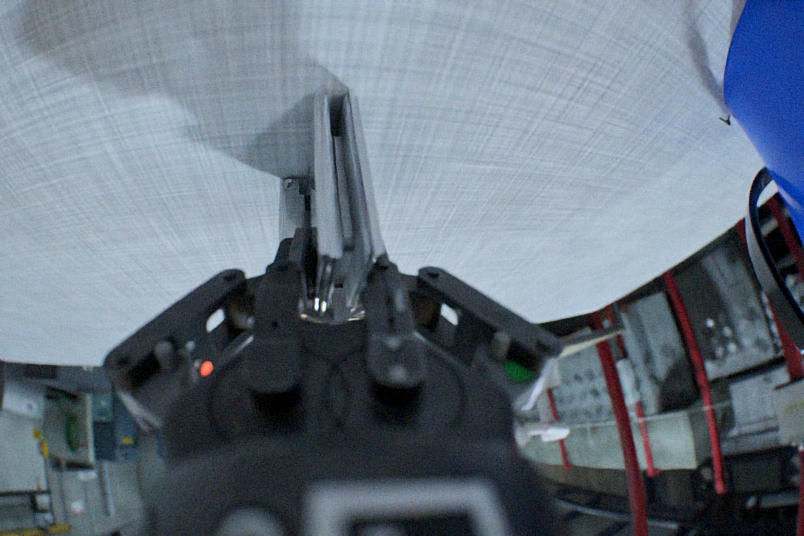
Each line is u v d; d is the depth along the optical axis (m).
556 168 0.218
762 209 2.707
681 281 4.618
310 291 0.152
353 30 0.109
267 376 0.059
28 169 0.101
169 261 0.229
